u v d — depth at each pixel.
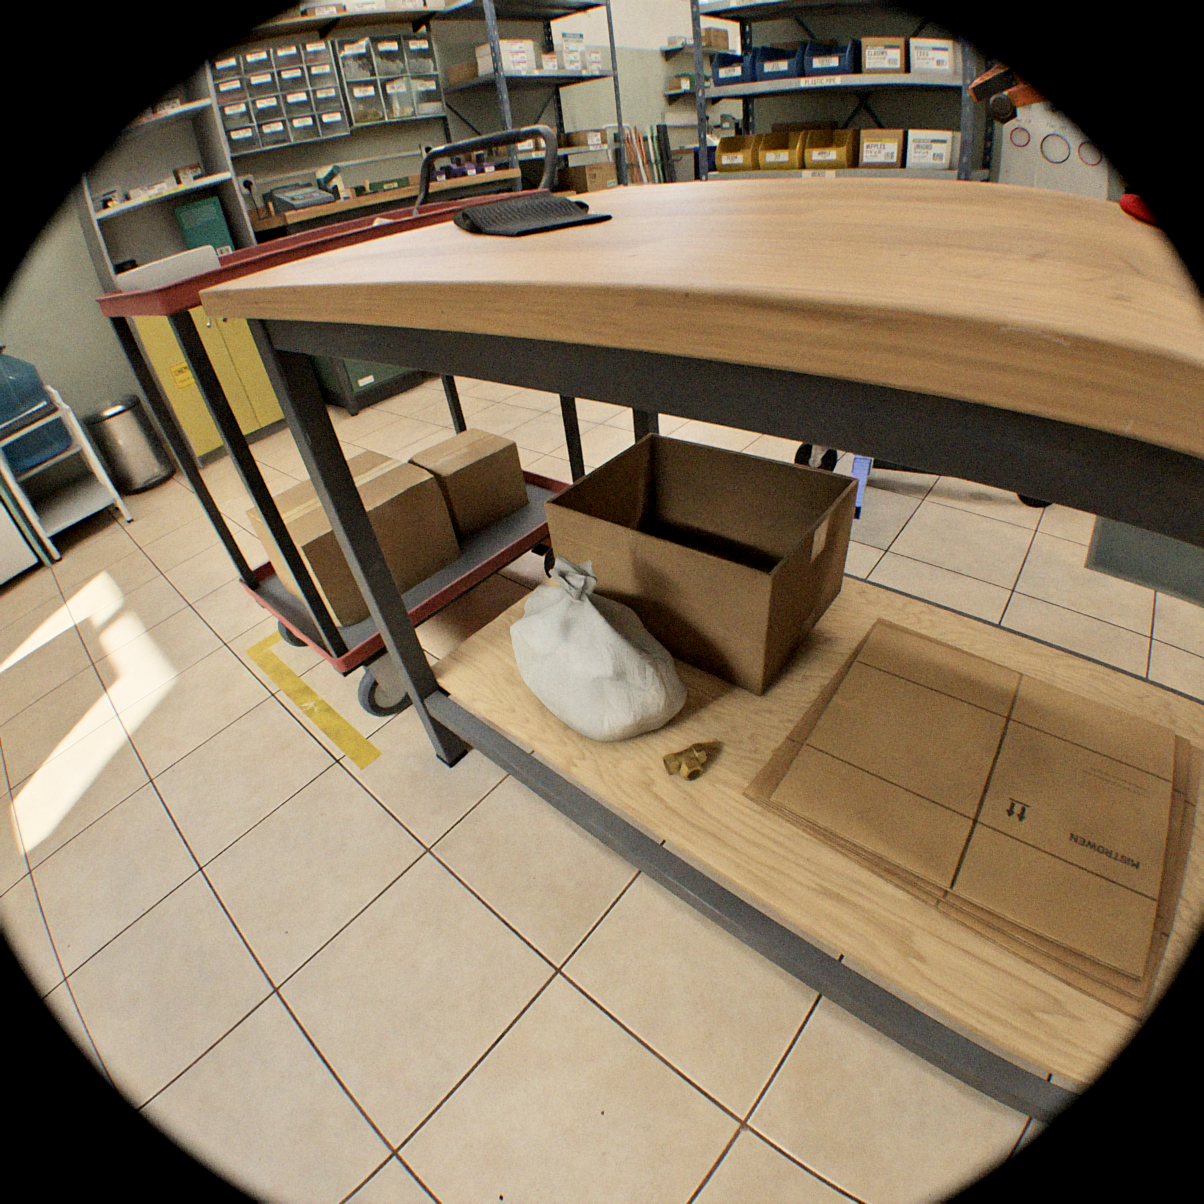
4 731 1.281
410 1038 0.731
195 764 1.146
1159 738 0.688
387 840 0.973
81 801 1.091
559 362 0.350
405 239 0.626
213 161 2.155
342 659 1.012
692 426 2.147
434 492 1.162
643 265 0.283
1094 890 0.563
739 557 1.134
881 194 0.521
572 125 3.621
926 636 0.910
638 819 0.746
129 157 1.966
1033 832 0.628
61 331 2.083
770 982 0.742
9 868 0.964
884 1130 0.590
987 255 0.248
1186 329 0.157
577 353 0.337
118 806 1.076
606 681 0.746
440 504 1.183
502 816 0.988
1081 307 0.173
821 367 0.216
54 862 0.977
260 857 0.967
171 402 2.248
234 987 0.794
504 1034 0.729
